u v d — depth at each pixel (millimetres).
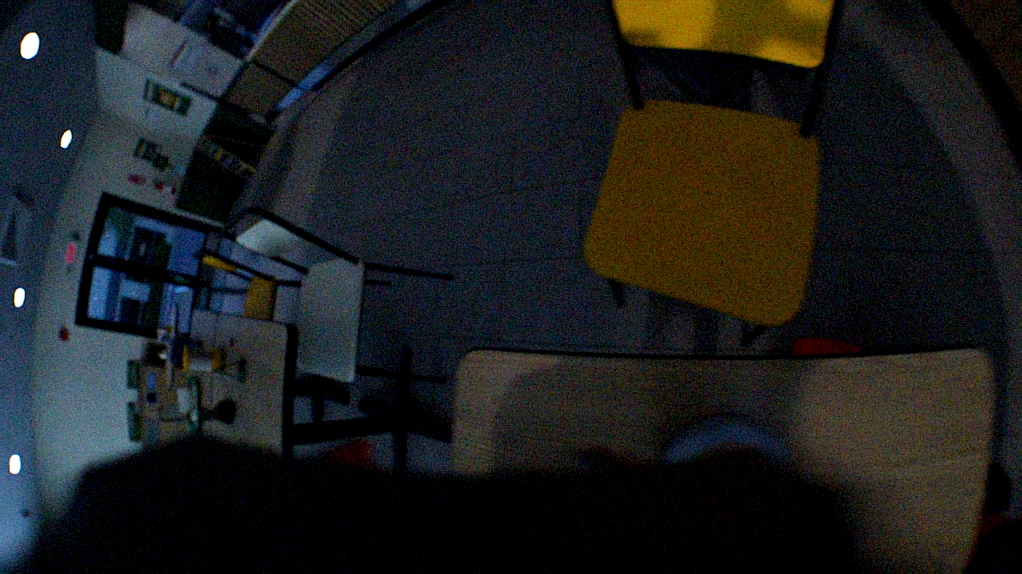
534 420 320
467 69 1629
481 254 1332
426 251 1494
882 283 594
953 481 91
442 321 1373
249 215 3233
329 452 72
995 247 314
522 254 1237
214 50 2369
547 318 1143
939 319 452
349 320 968
